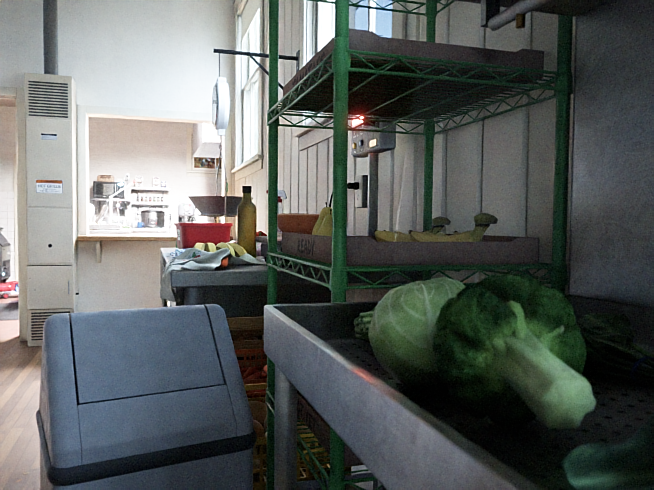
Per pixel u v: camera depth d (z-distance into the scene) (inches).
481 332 19.32
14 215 378.17
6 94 187.53
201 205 113.46
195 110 206.14
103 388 39.84
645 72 33.93
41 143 182.49
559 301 19.73
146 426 39.32
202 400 42.08
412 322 23.62
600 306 37.37
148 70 200.83
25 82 180.52
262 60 157.85
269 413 57.29
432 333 23.23
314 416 44.58
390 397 16.07
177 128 406.97
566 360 19.64
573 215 39.72
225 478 41.78
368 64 36.57
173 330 44.83
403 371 24.18
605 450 14.51
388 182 76.23
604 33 36.96
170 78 203.12
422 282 25.84
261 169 161.70
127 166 398.22
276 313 30.75
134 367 41.68
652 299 33.51
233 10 208.55
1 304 272.93
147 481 39.00
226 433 41.67
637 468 14.11
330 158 100.45
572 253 39.82
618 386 25.89
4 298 294.74
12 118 375.94
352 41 38.16
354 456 39.52
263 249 70.81
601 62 37.22
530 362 17.30
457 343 19.74
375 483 59.70
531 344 18.46
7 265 369.03
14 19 187.88
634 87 34.70
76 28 193.46
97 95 196.31
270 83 55.91
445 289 24.50
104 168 393.88
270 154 56.19
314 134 107.77
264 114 157.25
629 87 35.06
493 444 18.90
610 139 36.52
